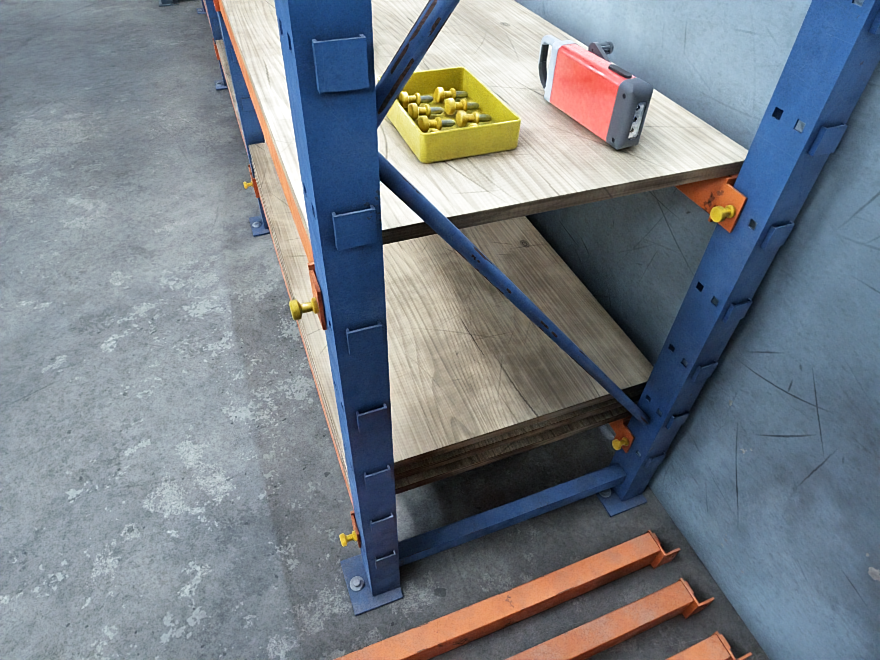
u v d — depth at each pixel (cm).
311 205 35.6
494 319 85.1
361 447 52.4
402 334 82.3
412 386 75.6
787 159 48.6
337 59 27.9
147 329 113.7
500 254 96.4
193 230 137.9
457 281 91.1
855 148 48.5
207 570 80.3
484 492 90.7
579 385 76.6
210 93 194.7
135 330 113.4
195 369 106.7
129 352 109.2
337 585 79.6
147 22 247.5
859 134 47.9
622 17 71.8
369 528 63.9
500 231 101.2
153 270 126.8
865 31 40.4
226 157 163.4
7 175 153.9
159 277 125.1
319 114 30.0
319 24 27.0
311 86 28.9
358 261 37.7
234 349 110.7
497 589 79.9
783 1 51.2
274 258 131.1
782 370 61.7
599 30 76.6
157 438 95.7
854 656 60.7
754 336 64.4
